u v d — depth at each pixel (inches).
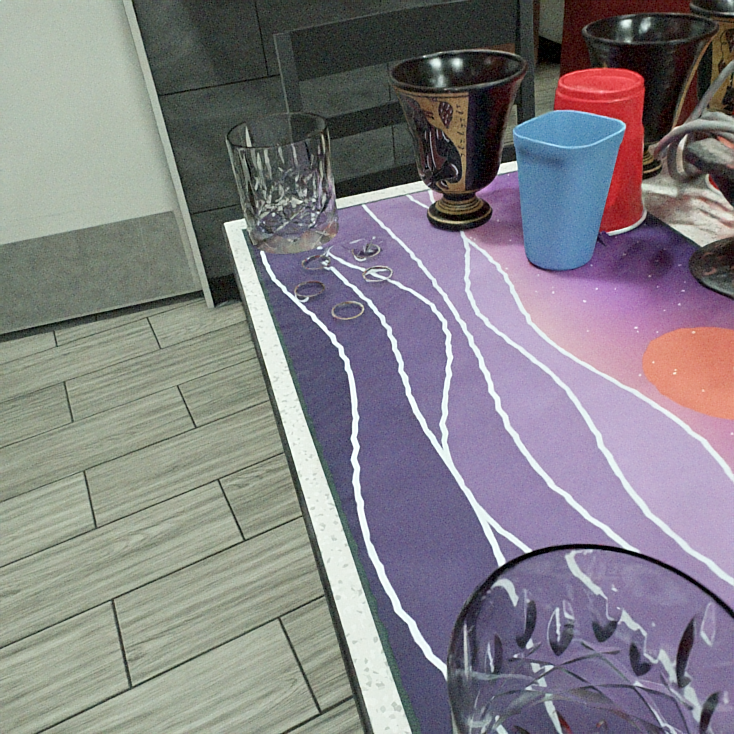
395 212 24.50
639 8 90.02
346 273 21.36
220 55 63.98
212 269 75.89
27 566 51.14
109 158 69.70
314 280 21.19
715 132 18.98
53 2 61.08
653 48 20.97
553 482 13.78
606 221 21.38
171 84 64.29
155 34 61.64
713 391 15.41
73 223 72.41
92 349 73.74
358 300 20.02
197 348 71.87
